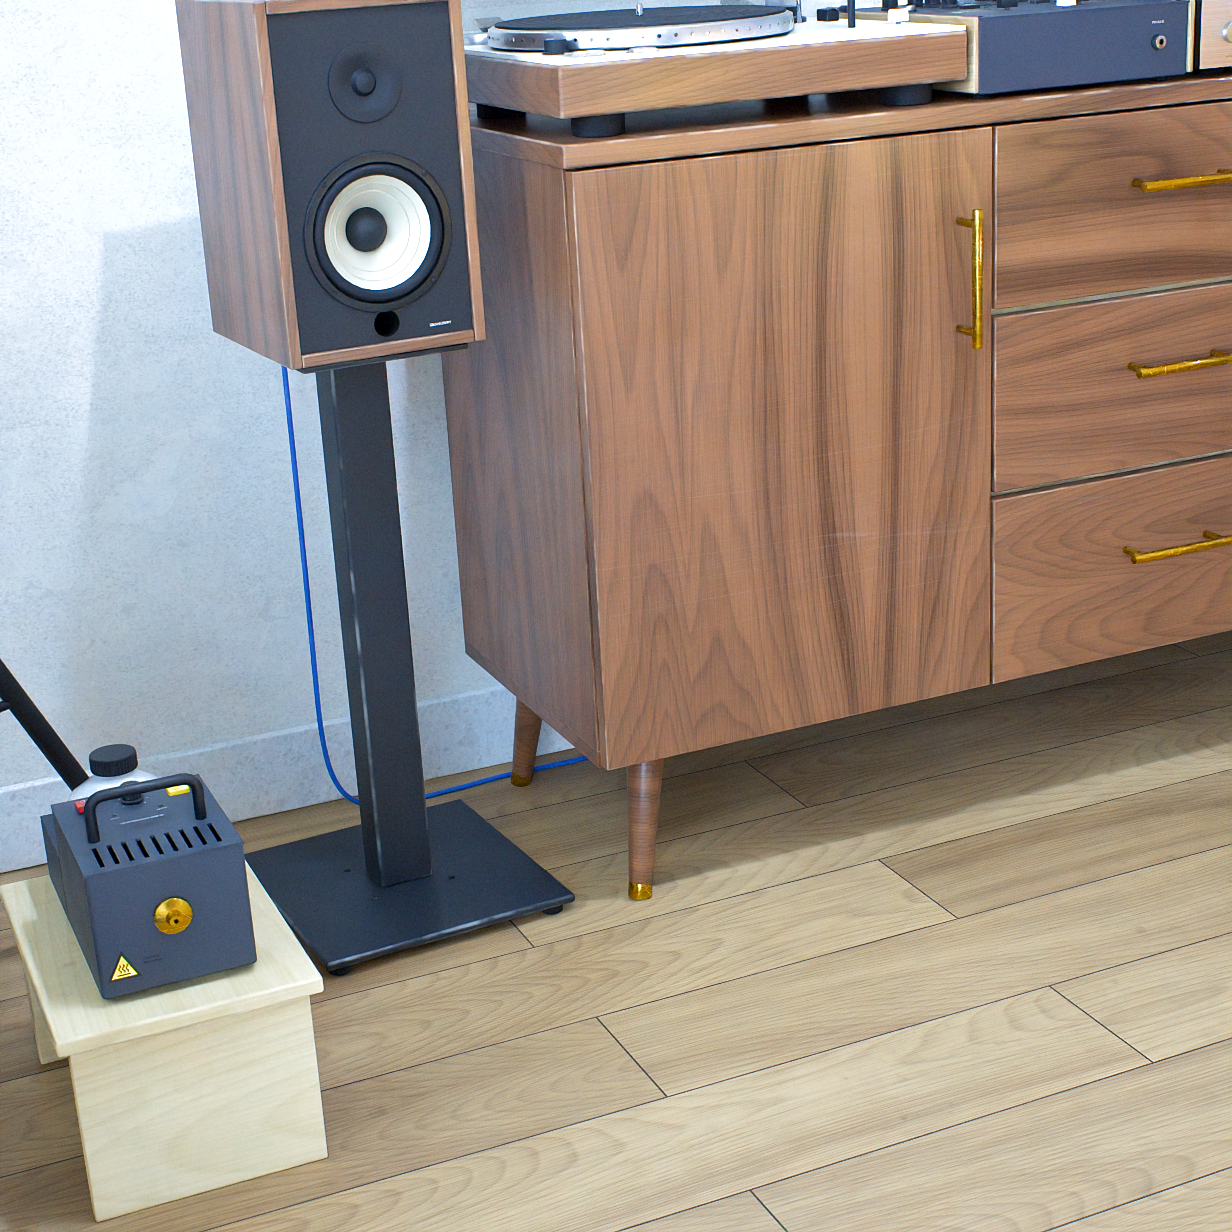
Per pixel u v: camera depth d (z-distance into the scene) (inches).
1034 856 89.12
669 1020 77.79
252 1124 68.80
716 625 83.34
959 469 86.00
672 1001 79.11
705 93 77.21
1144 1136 68.93
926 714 105.00
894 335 82.93
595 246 76.68
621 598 81.25
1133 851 89.05
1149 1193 65.94
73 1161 70.98
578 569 81.90
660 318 78.56
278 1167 69.66
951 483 86.03
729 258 79.03
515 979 81.40
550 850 92.32
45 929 72.04
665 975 81.05
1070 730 102.01
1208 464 91.28
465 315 78.68
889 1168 68.03
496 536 90.37
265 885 88.56
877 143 80.22
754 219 79.00
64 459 89.64
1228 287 89.01
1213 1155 67.69
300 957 69.11
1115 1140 68.81
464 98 76.19
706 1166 68.71
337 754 98.12
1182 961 79.85
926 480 85.49
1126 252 86.36
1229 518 92.62
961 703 106.14
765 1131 70.46
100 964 65.99
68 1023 65.74
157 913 66.10
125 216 87.82
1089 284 86.05
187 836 67.38
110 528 91.30
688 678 83.51
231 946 67.66
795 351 81.31
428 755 100.08
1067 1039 74.96
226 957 67.70
